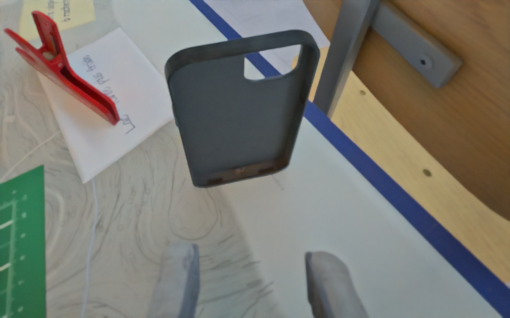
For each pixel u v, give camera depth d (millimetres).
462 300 168
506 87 185
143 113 274
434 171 428
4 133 270
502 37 178
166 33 356
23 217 214
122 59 329
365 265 181
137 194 221
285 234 196
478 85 199
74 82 288
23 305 179
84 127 267
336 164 226
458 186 412
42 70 298
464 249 184
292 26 1397
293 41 130
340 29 294
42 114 282
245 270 184
